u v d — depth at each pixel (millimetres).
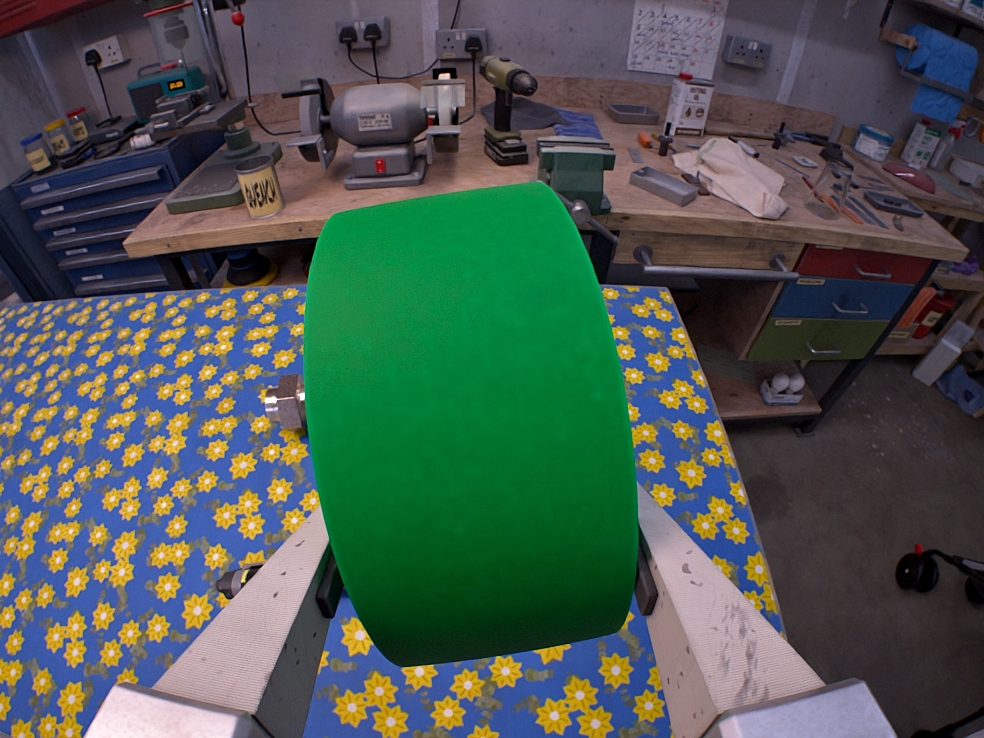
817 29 1038
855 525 1245
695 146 1066
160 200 1006
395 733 311
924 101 990
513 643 79
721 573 64
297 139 761
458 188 861
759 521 1289
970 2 774
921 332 1607
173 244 802
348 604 388
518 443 65
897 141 1265
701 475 478
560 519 66
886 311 1020
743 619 55
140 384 573
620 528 66
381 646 74
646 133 1140
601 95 1256
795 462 1431
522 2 1063
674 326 648
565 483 65
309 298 72
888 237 812
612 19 1092
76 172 934
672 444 508
